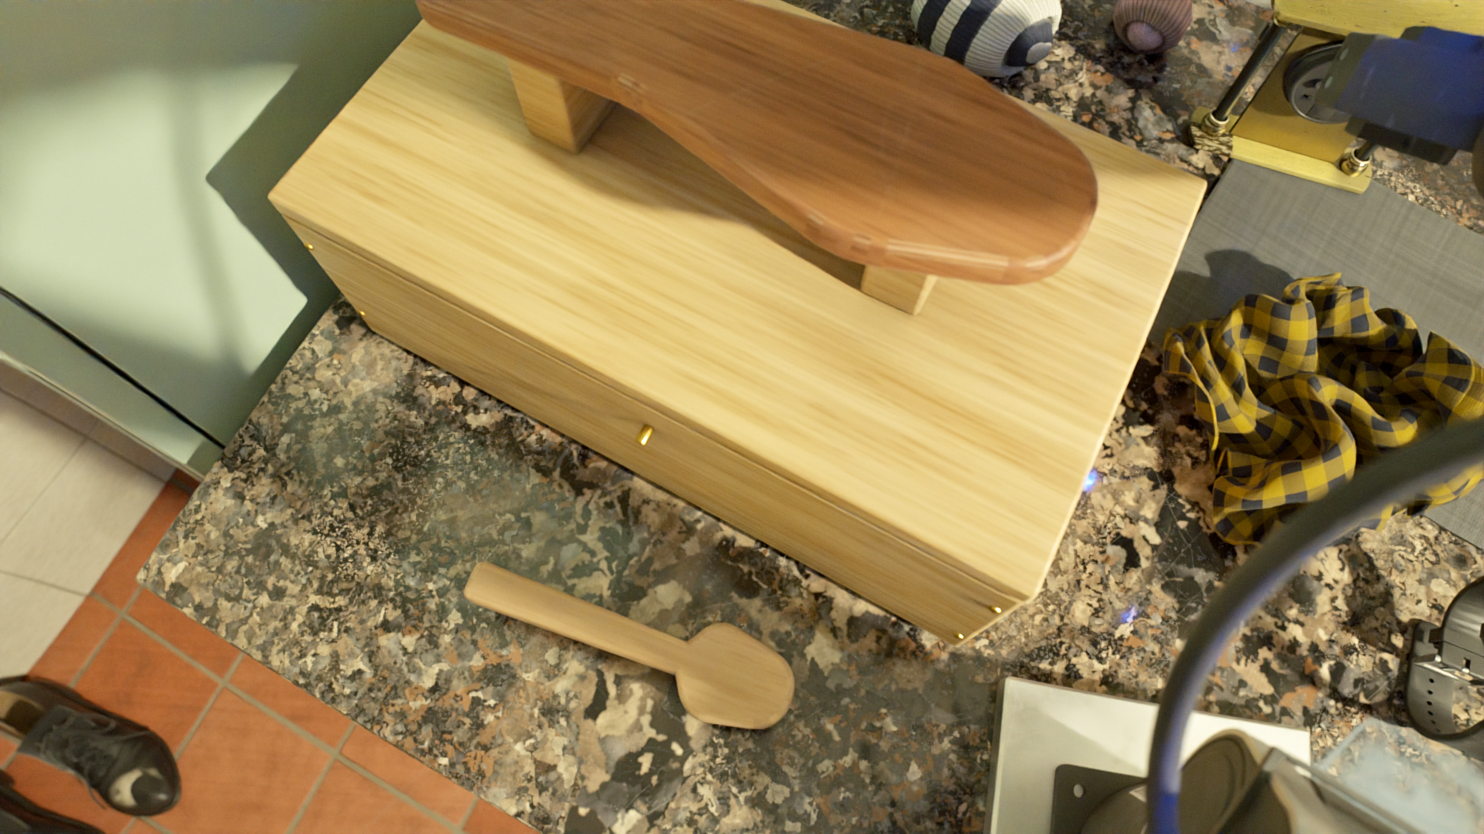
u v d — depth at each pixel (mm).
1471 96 300
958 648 418
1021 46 511
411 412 464
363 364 475
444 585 431
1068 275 345
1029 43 510
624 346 335
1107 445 455
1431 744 399
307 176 365
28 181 324
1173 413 462
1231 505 426
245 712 1277
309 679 414
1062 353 333
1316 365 450
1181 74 546
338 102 458
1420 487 130
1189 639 169
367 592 430
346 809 1229
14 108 310
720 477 369
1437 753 398
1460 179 517
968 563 305
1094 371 330
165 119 366
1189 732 387
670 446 368
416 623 424
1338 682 410
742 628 422
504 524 442
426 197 361
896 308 341
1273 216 505
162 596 429
